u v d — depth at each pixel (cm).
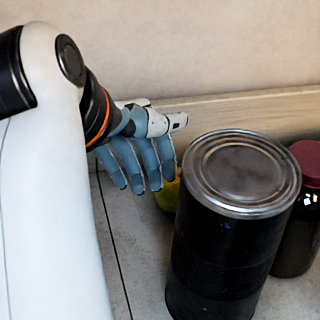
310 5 62.2
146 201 66.7
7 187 28.0
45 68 30.5
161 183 52.5
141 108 45.7
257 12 61.1
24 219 27.3
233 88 68.5
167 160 52.5
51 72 30.8
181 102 65.6
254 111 69.4
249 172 43.2
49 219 27.7
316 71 70.1
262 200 41.0
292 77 69.7
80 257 27.8
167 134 52.6
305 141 53.0
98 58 60.1
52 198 28.2
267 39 64.3
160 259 60.4
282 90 69.2
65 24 56.0
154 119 46.1
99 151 51.7
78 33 57.2
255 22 62.1
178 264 48.8
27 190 27.9
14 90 30.6
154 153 53.8
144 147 53.4
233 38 62.9
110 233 62.7
